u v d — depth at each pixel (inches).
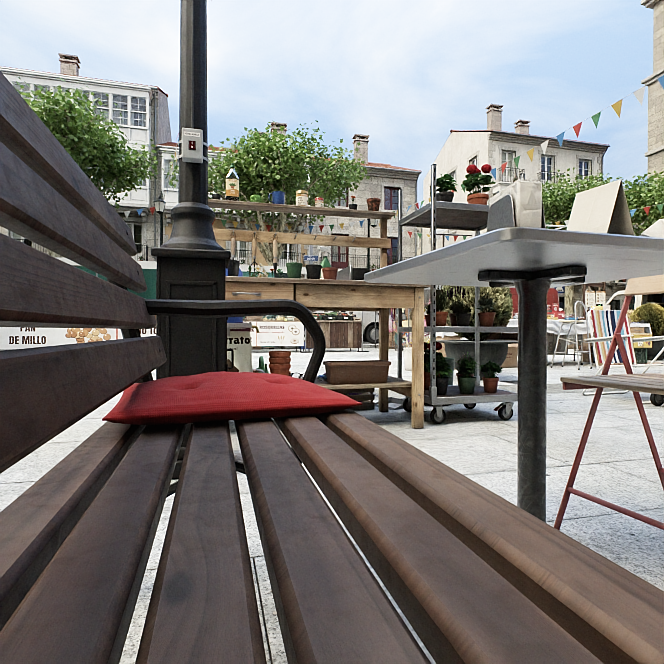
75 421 14.84
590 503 59.58
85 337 412.89
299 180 651.85
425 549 10.53
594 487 65.68
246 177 646.12
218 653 7.40
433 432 100.87
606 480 68.77
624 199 31.10
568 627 8.55
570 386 49.59
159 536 49.63
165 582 9.47
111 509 13.55
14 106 16.78
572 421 113.54
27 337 401.45
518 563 10.05
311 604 8.56
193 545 11.10
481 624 7.84
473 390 114.84
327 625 7.96
